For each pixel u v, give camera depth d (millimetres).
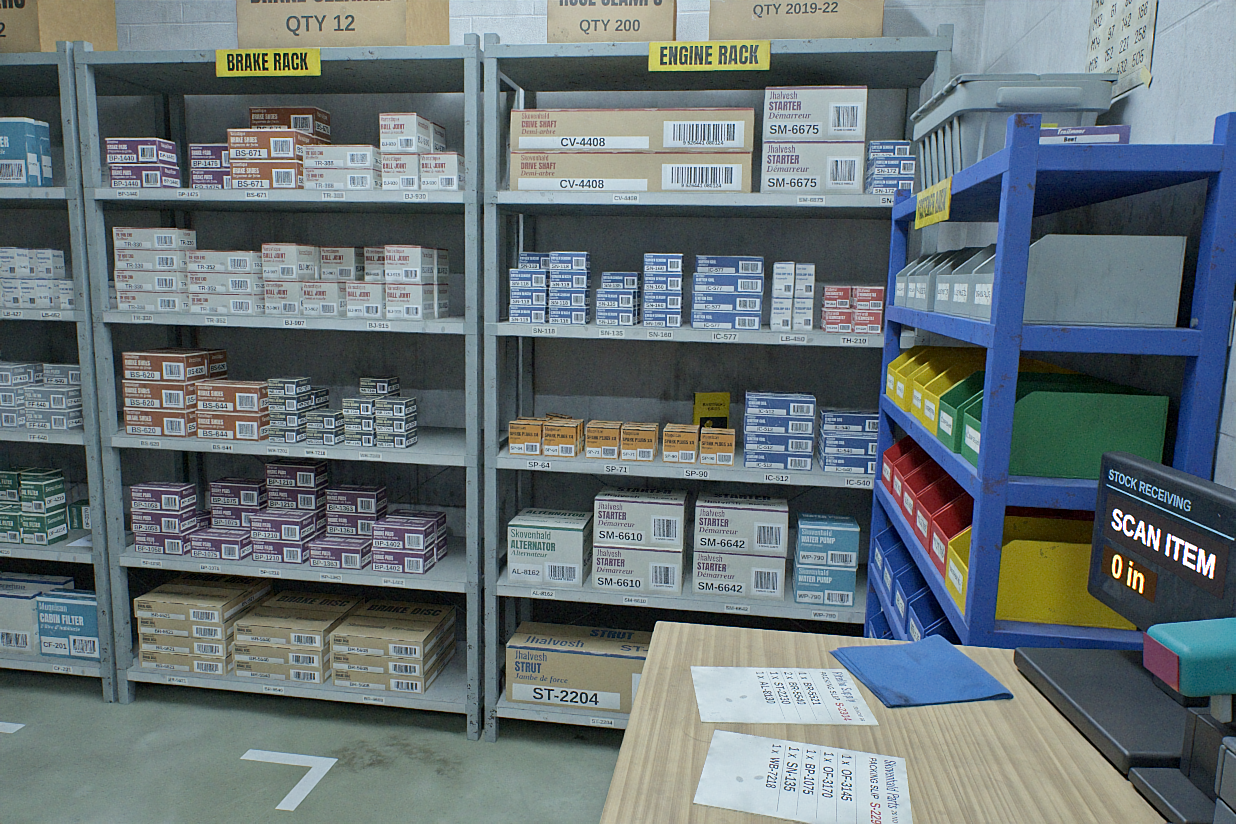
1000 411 1206
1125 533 1035
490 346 2431
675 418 2838
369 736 2631
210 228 2986
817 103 2230
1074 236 1200
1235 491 884
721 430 2446
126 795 2310
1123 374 1480
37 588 2976
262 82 2681
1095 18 1670
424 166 2412
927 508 1720
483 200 2438
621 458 2455
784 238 2703
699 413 2597
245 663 2729
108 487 2682
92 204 2551
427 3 2512
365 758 2512
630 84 2593
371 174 2436
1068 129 1245
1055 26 1905
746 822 796
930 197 1655
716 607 2442
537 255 2497
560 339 2857
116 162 2546
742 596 2463
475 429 2474
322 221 2921
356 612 2831
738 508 2416
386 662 2646
